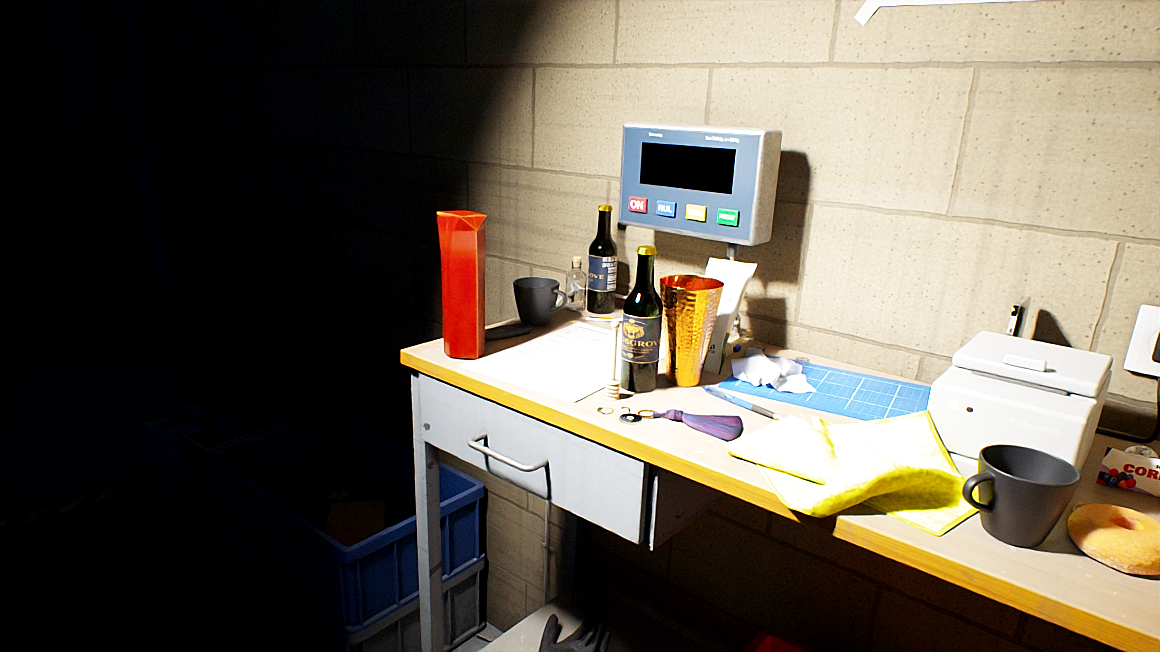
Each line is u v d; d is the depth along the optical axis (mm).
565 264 1514
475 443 1035
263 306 2419
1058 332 973
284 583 1768
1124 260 910
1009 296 1001
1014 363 803
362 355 2092
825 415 967
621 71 1325
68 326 3853
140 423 2493
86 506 2290
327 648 1718
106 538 2210
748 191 1092
